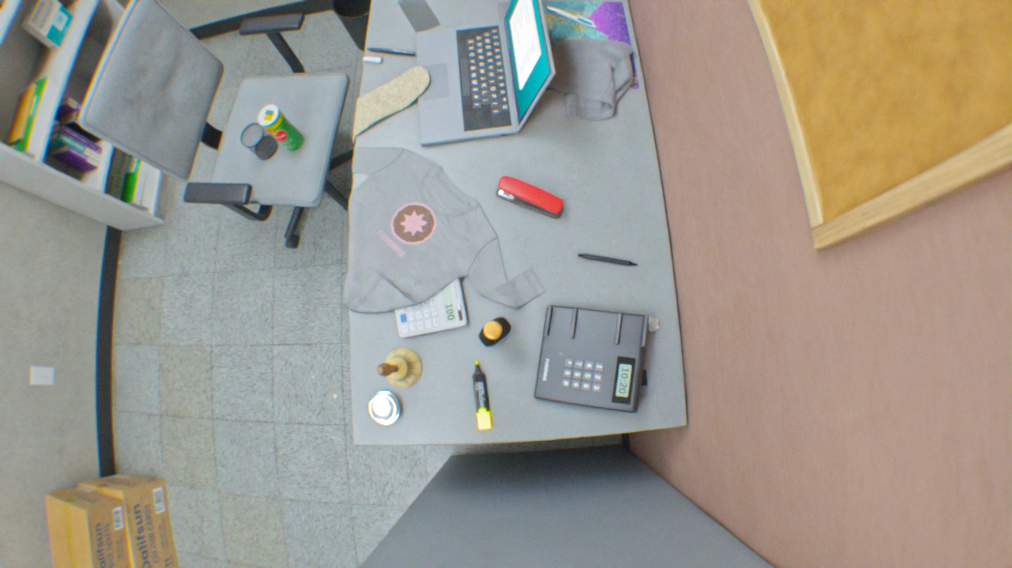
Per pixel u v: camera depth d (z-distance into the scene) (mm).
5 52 924
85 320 1443
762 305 598
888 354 349
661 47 921
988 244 235
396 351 909
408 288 928
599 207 988
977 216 244
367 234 964
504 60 1042
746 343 649
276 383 1593
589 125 1028
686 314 912
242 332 1628
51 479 1111
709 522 731
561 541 728
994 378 228
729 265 700
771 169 549
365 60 1047
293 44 1899
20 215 1106
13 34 942
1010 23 176
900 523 308
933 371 291
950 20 226
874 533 341
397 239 963
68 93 1286
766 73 527
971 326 253
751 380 633
